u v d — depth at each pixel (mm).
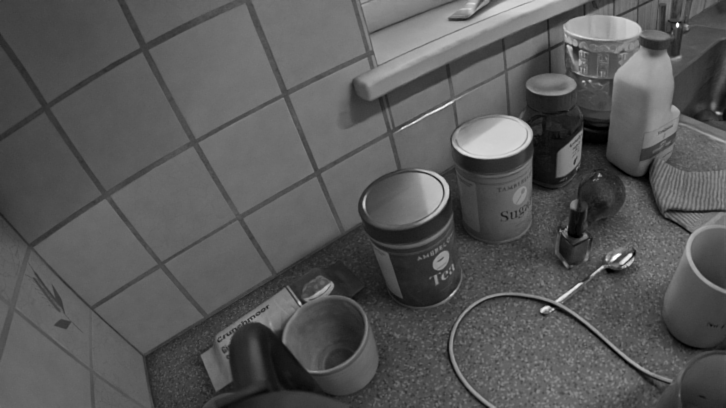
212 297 497
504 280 435
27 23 257
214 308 507
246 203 460
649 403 286
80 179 345
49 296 334
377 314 448
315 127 460
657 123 431
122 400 361
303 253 541
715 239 299
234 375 195
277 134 439
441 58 460
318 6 390
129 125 350
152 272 436
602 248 426
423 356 394
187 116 378
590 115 545
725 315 259
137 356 462
